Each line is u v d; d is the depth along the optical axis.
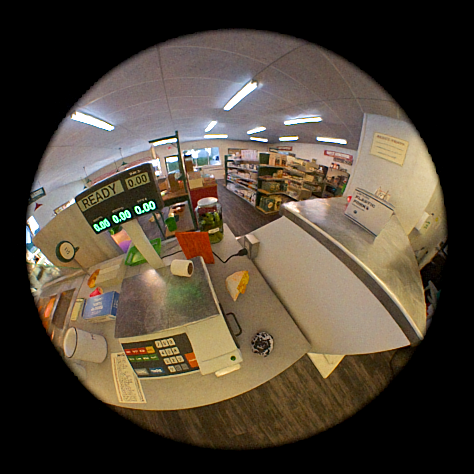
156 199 0.227
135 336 0.171
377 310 0.085
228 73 0.502
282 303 0.415
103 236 0.563
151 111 0.991
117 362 0.135
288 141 4.668
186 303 0.270
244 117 2.099
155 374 0.140
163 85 0.479
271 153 1.956
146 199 0.213
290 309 0.366
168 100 0.858
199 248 0.484
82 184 2.433
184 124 2.175
